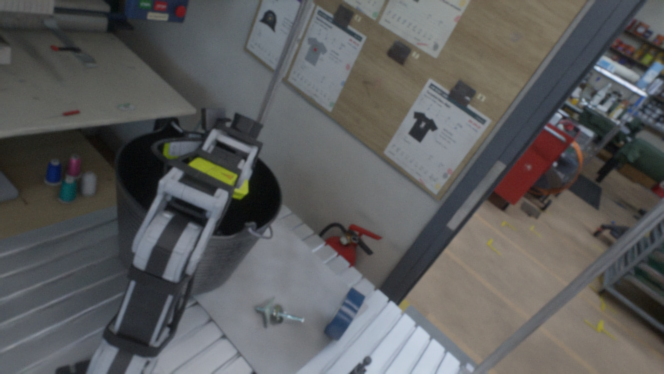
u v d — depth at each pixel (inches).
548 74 40.74
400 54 48.34
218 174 23.52
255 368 31.57
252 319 34.88
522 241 143.72
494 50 43.05
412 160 51.12
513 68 42.41
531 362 95.60
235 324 33.83
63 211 64.52
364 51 51.53
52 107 47.82
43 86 50.15
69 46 49.39
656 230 135.82
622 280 153.55
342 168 58.00
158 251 19.05
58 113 47.44
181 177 21.14
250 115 65.84
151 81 61.86
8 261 30.15
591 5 37.90
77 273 31.76
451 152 48.08
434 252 52.29
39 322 27.81
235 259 32.34
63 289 30.27
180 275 20.43
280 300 37.72
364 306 41.57
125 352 21.80
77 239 34.02
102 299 30.93
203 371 29.90
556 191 169.74
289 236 45.11
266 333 34.39
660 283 138.37
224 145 29.52
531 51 41.13
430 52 46.84
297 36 42.40
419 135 49.86
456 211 49.42
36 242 32.26
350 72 53.33
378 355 37.69
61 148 74.91
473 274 114.38
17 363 25.42
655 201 278.90
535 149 143.79
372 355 37.41
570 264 145.48
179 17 56.48
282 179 65.02
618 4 36.44
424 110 48.80
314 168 60.86
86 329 28.75
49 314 28.48
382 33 49.65
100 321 29.59
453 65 45.77
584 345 109.98
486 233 137.02
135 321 21.63
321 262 44.00
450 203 49.61
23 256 30.93
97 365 21.31
